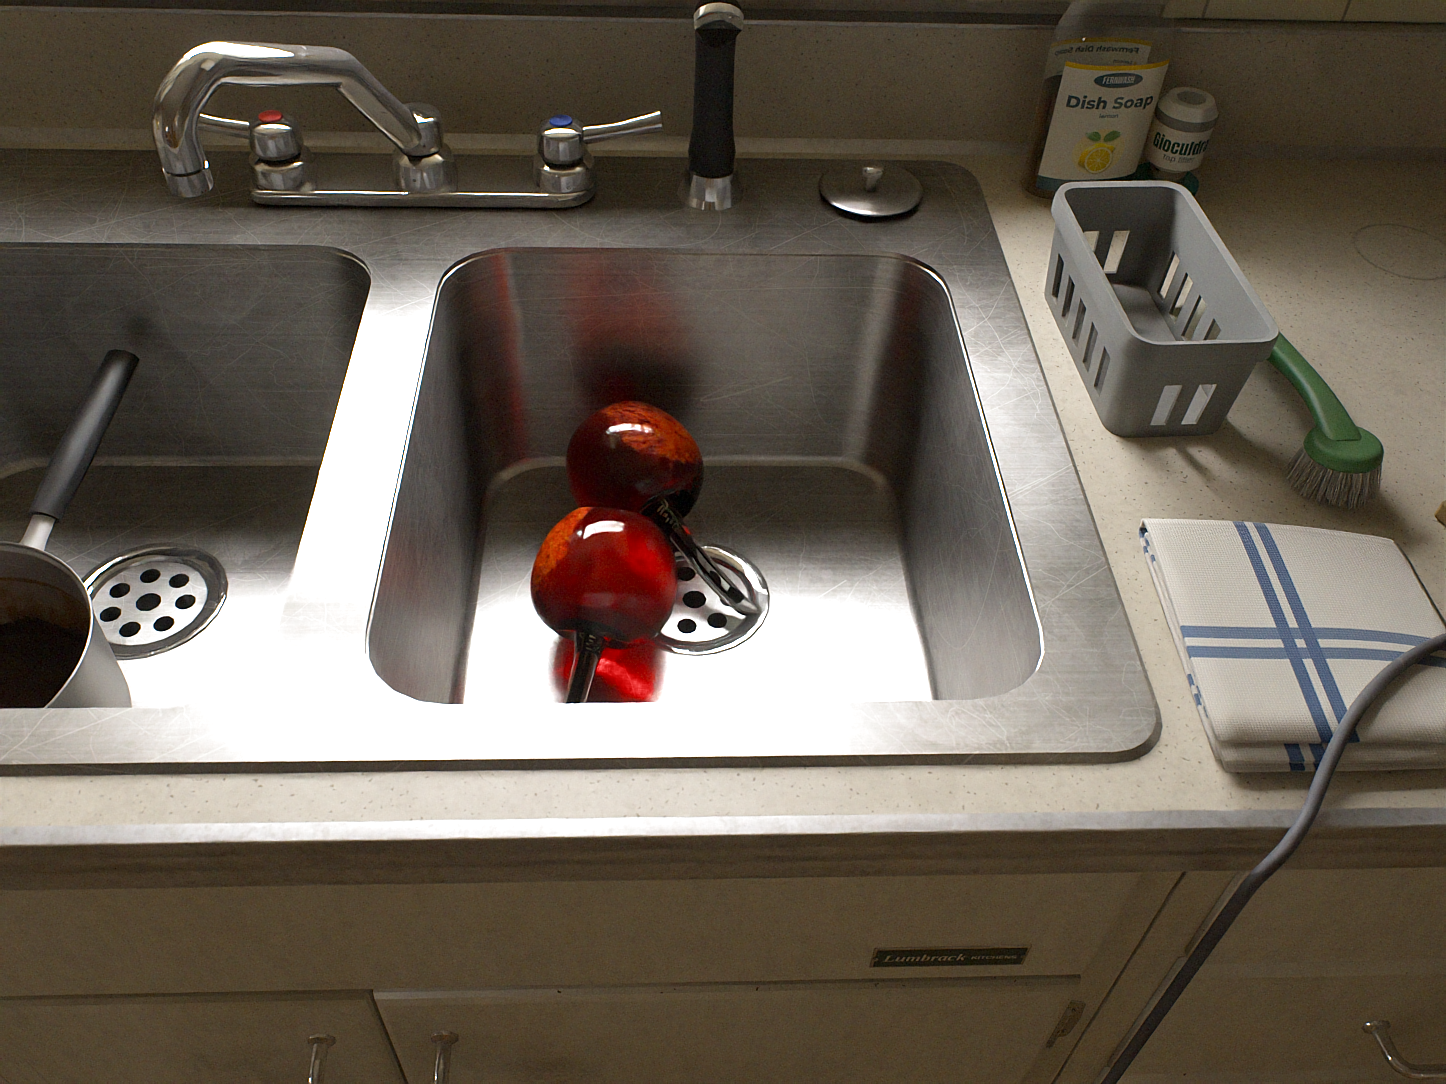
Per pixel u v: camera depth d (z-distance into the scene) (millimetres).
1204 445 751
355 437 723
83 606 799
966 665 776
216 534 930
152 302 884
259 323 899
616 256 872
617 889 634
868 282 895
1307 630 629
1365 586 655
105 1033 741
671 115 958
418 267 844
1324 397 724
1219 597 643
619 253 871
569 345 923
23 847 540
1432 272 890
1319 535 682
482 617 884
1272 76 953
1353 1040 822
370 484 697
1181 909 700
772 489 985
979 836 563
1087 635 639
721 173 896
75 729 578
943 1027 781
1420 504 721
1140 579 672
